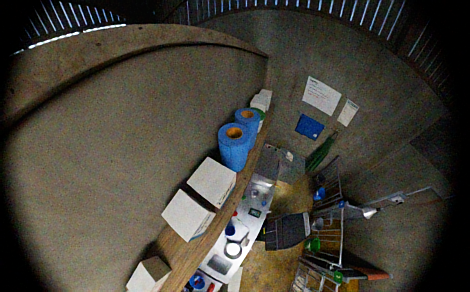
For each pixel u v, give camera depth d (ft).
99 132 0.181
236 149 1.128
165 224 0.898
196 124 1.100
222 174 1.047
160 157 0.740
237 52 1.190
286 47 2.410
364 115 1.396
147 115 0.508
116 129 0.293
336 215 2.652
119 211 0.294
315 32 1.160
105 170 0.231
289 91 3.882
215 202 0.839
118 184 0.326
